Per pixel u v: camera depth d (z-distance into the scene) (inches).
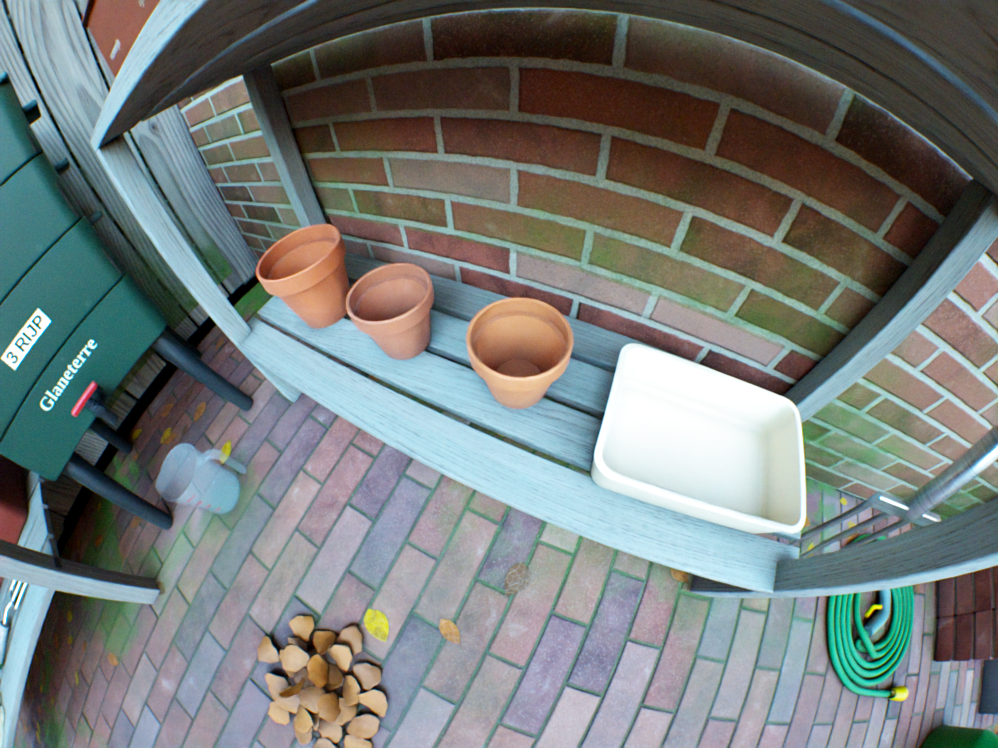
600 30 7.78
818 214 8.79
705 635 15.15
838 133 6.25
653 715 12.34
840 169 7.07
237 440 23.36
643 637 15.63
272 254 17.02
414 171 16.34
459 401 16.32
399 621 16.47
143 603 13.28
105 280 10.39
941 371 8.44
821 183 7.91
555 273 18.23
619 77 8.98
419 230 20.01
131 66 2.13
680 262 14.04
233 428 24.00
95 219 10.21
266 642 13.95
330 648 14.28
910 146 4.61
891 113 4.42
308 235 18.32
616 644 15.55
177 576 15.53
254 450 22.95
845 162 6.77
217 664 12.32
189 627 13.37
